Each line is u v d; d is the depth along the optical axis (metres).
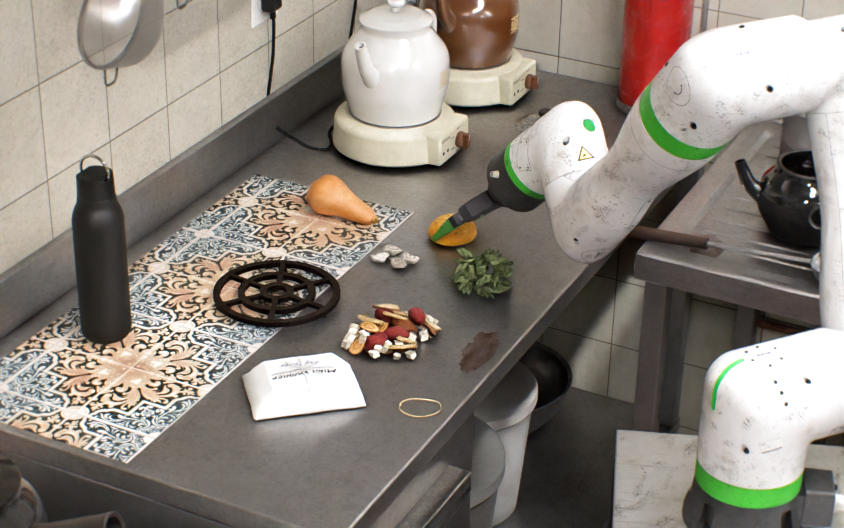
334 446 2.335
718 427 2.216
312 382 2.403
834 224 2.257
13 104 2.476
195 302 2.652
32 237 2.590
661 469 2.426
